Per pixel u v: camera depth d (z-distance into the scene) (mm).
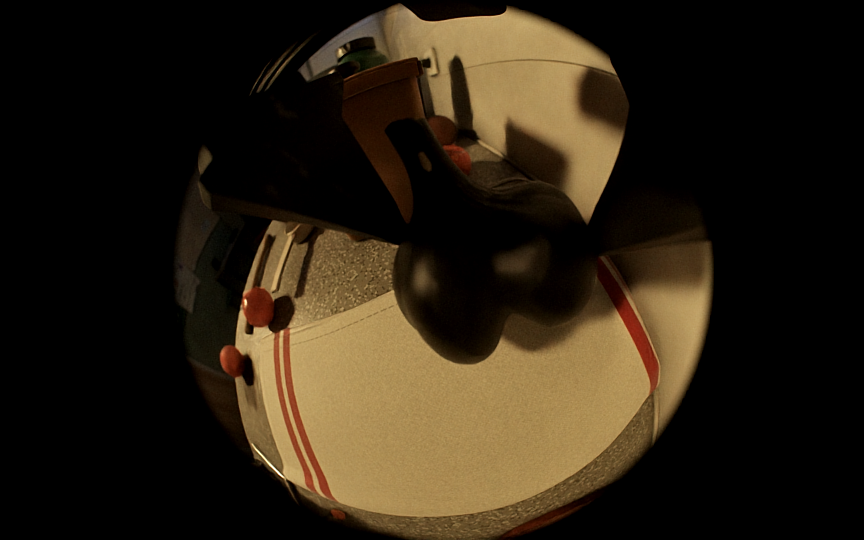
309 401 81
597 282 95
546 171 145
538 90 82
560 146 107
